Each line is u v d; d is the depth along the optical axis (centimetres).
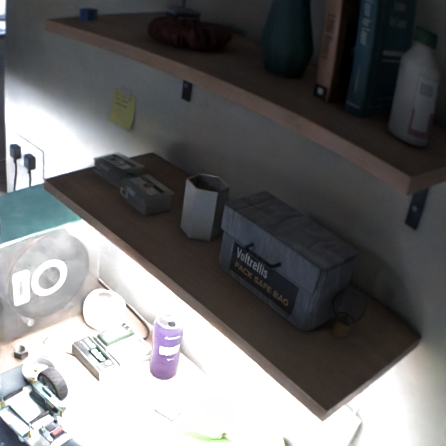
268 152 88.9
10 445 106.0
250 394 115.7
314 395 66.3
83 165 137.2
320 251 70.2
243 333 73.9
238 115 90.9
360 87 53.0
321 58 55.0
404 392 81.8
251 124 89.4
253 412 116.7
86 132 130.8
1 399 105.7
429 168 47.1
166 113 105.7
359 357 71.6
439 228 66.9
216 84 60.1
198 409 114.8
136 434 109.8
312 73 67.7
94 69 118.6
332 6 50.0
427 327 74.3
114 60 111.8
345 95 58.2
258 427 112.1
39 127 148.1
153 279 130.4
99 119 124.6
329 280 69.4
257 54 72.0
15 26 138.8
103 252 144.2
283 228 73.7
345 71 55.7
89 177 103.5
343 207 80.5
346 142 49.1
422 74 45.4
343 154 50.0
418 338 75.2
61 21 81.0
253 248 75.9
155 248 87.1
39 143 151.3
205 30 67.8
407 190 45.4
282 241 71.4
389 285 78.1
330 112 54.9
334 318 77.3
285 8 57.7
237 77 60.7
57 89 134.0
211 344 119.9
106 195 98.6
